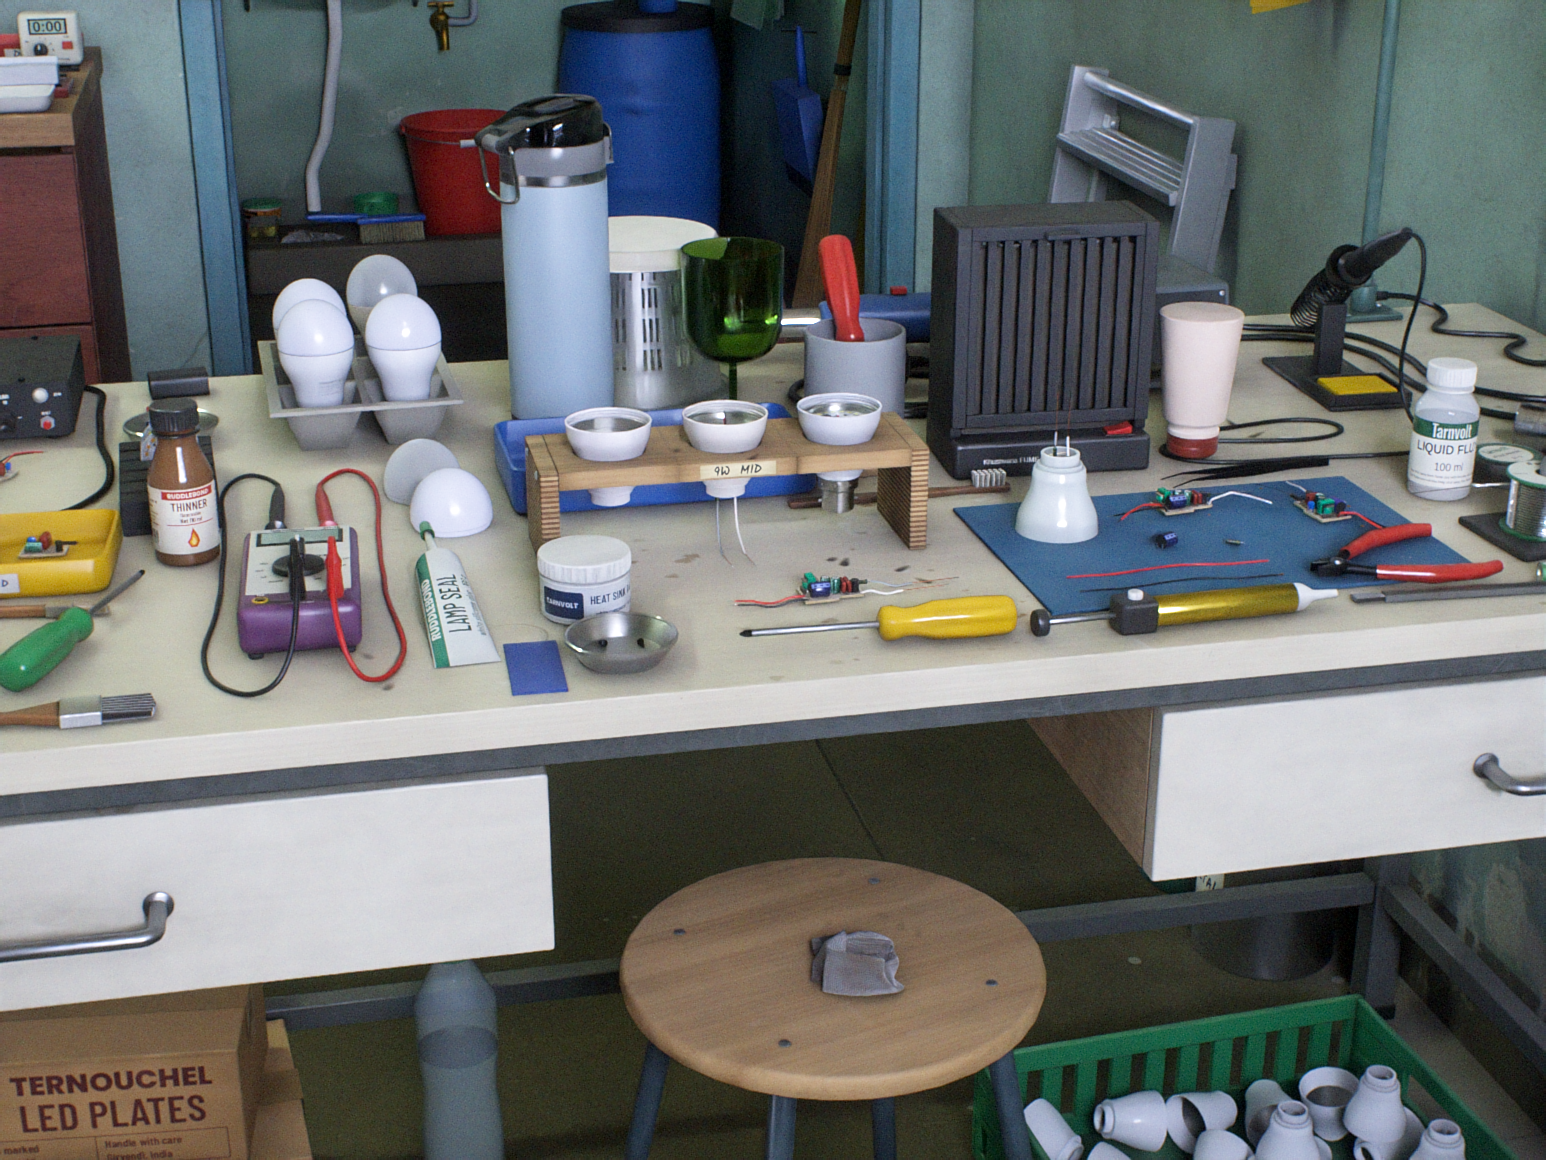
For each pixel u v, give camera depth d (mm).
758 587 1422
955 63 3616
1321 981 2403
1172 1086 2220
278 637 1307
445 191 5423
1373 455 1664
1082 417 1627
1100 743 1482
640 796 2814
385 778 1274
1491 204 2105
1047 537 1490
